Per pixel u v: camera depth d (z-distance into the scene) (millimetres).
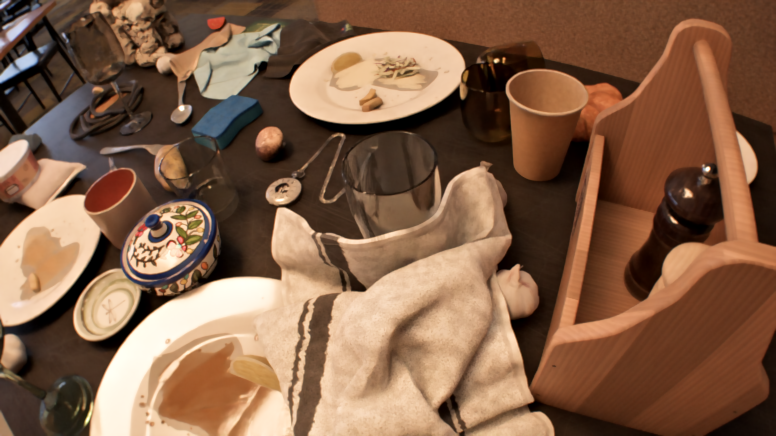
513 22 1157
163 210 457
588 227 324
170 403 358
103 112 748
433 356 309
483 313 320
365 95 653
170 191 560
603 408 294
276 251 397
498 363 313
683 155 365
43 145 742
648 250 338
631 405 273
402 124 604
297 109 665
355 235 480
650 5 903
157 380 373
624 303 368
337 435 275
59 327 435
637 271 355
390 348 311
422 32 1354
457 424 309
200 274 421
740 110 939
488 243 369
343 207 511
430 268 326
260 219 514
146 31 821
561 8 1047
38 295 463
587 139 521
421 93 633
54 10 5198
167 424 344
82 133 711
